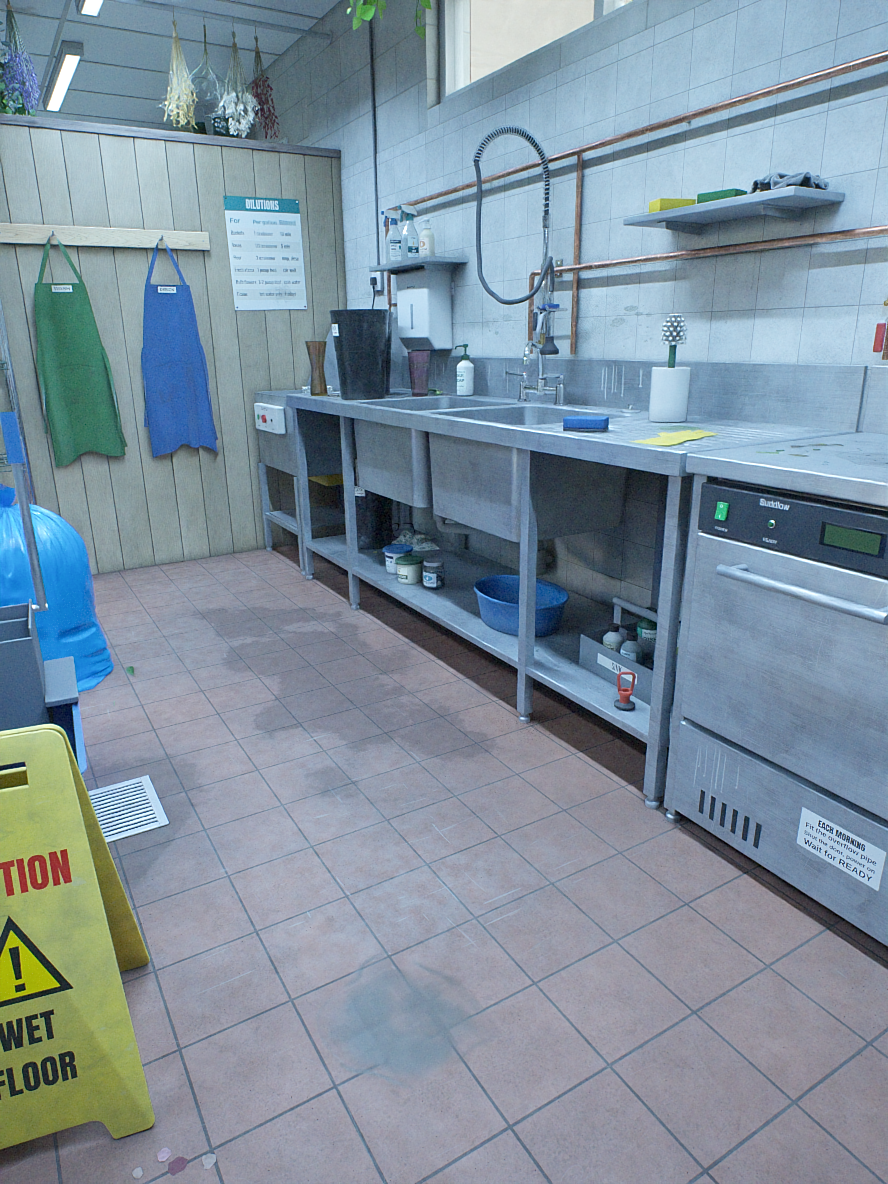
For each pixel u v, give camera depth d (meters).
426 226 3.213
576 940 1.513
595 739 2.270
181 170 3.687
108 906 1.344
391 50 3.452
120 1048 1.137
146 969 1.457
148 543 4.078
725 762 1.669
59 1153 1.122
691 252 2.192
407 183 3.521
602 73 2.418
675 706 1.793
